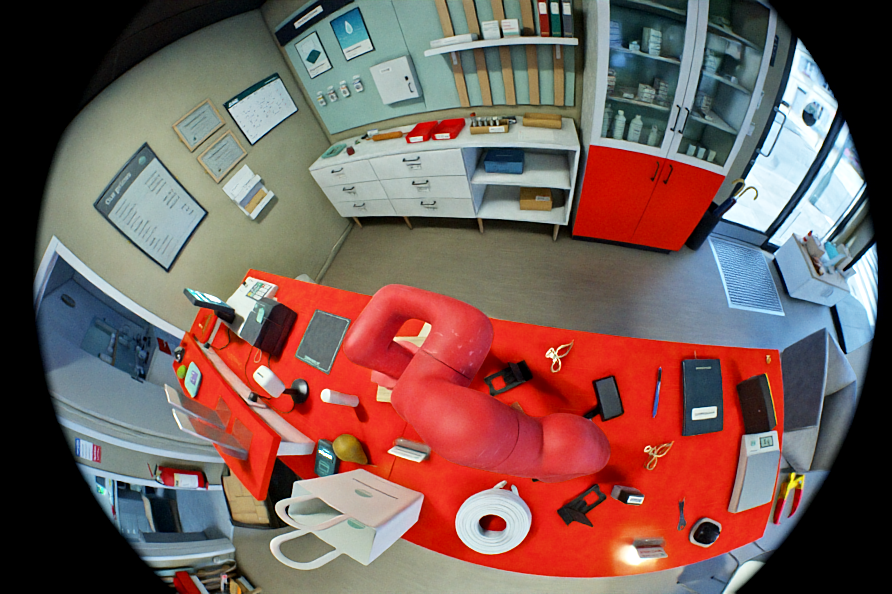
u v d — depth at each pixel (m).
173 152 0.675
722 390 0.358
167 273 0.810
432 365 0.259
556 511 0.363
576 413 0.487
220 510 0.927
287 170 1.604
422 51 1.096
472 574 0.709
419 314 0.364
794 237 0.759
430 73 1.236
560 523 0.341
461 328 0.278
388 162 1.510
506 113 1.407
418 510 0.412
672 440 0.366
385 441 0.541
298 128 1.570
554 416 0.242
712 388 0.375
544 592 0.535
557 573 0.253
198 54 0.494
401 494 0.414
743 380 0.343
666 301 1.359
